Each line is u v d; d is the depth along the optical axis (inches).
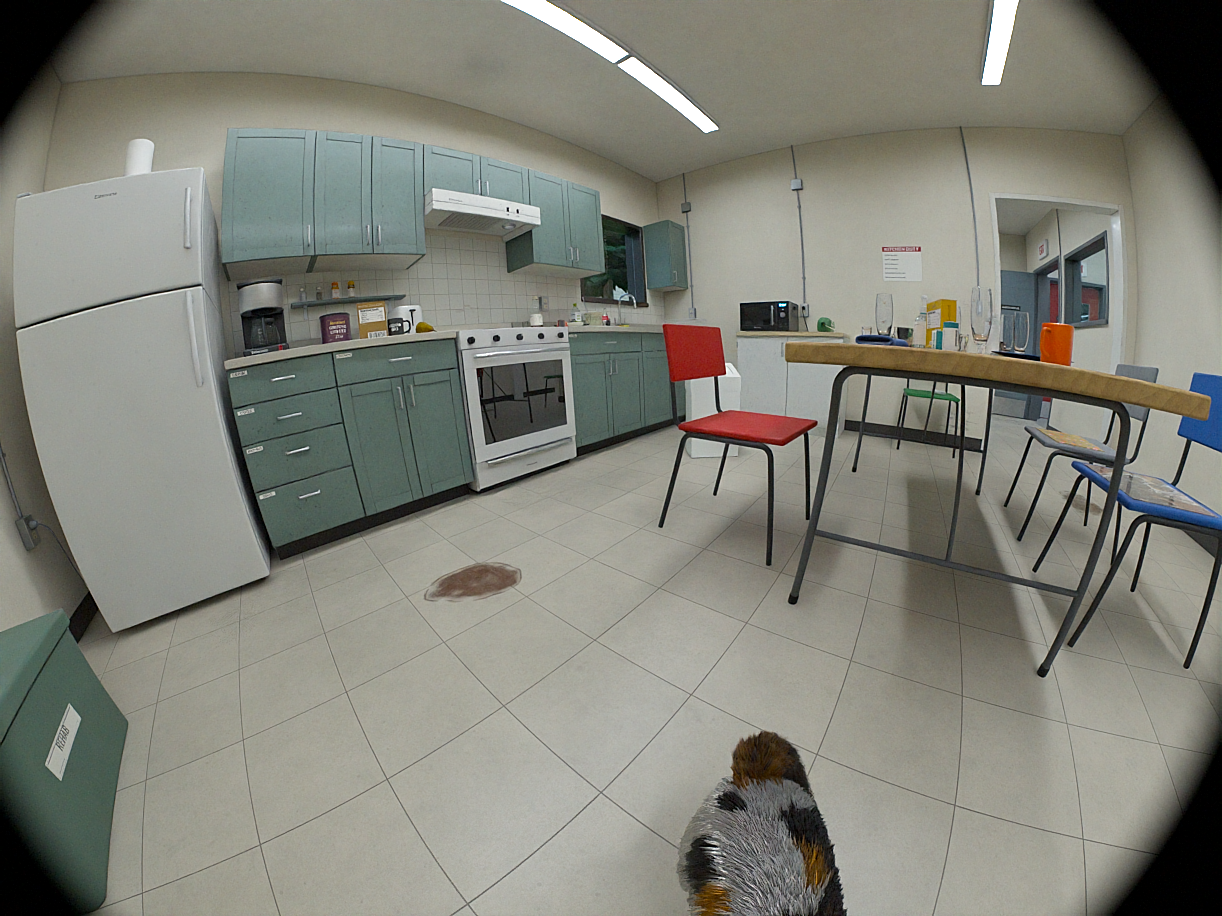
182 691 23.84
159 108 25.94
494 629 39.64
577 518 67.22
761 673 30.52
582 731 26.70
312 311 65.96
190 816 12.49
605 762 23.77
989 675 22.04
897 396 103.60
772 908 7.28
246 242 44.50
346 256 60.10
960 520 50.30
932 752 17.97
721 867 9.53
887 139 76.00
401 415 64.58
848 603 37.52
